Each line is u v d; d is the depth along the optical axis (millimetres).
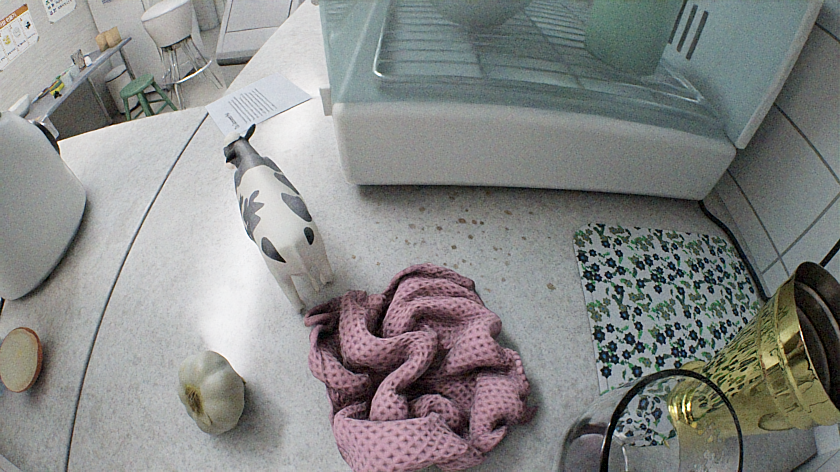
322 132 336
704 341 213
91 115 1744
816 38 139
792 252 213
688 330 219
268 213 178
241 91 392
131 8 1509
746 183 272
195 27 2168
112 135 353
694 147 233
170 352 198
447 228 268
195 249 248
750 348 124
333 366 173
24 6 790
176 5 1443
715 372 152
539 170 262
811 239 189
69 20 1236
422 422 151
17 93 992
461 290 219
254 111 361
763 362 110
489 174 265
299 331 215
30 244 186
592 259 254
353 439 145
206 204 276
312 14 581
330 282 237
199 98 2026
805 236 197
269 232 172
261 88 393
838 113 140
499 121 226
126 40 1454
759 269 257
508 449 178
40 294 208
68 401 161
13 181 157
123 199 280
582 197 295
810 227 190
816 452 148
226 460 163
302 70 422
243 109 365
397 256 252
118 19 1537
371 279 240
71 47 1350
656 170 257
